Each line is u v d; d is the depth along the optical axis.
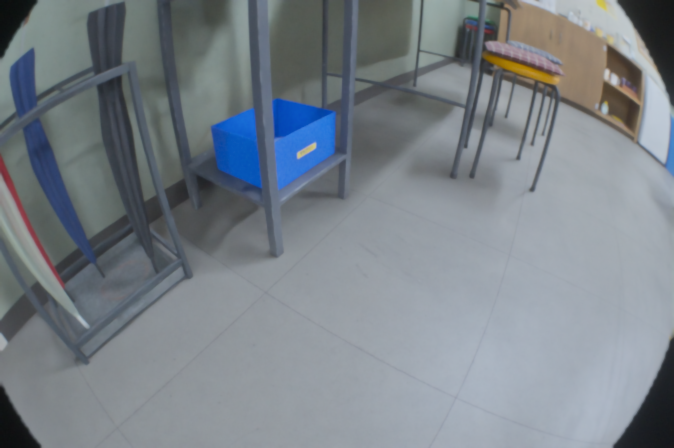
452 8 2.349
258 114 0.565
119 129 0.466
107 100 0.421
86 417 0.410
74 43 0.461
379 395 0.522
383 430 0.468
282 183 0.739
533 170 1.174
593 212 0.959
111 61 0.387
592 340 0.552
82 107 0.565
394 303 0.684
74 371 0.486
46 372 0.455
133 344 0.571
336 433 0.466
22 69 0.280
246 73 0.965
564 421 0.413
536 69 0.798
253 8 0.440
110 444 0.382
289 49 1.073
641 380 0.384
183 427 0.450
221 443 0.437
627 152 1.588
